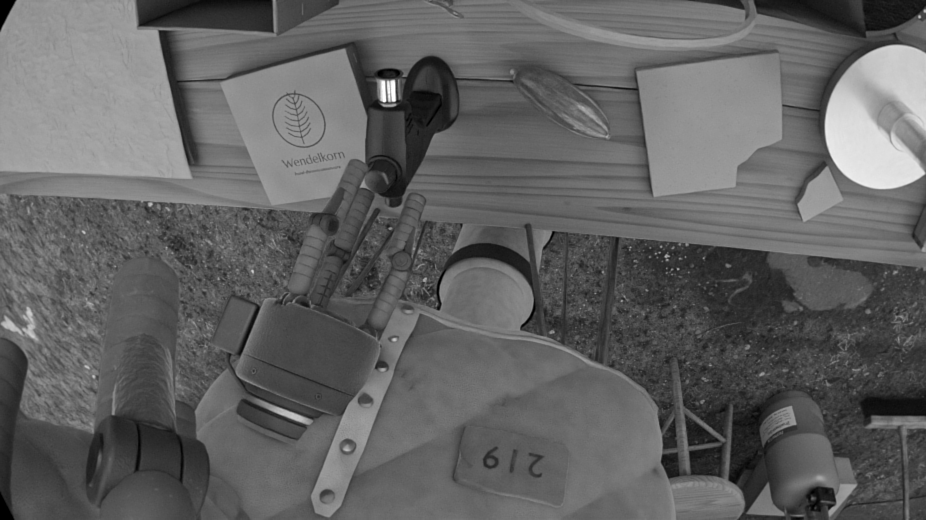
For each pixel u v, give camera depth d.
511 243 0.711
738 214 0.525
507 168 0.542
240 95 0.517
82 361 2.518
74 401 2.817
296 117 0.522
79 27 0.498
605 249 1.593
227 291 1.973
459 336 0.408
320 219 0.346
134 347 0.086
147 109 0.547
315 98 0.507
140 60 0.514
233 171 0.598
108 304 2.179
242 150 0.580
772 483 1.593
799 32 0.415
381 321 0.363
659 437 0.389
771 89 0.441
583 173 0.531
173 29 0.387
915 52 0.380
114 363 0.084
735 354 1.731
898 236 0.500
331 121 0.519
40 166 0.624
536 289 0.502
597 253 1.606
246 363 0.324
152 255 1.943
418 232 1.671
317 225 0.346
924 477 1.967
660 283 1.627
